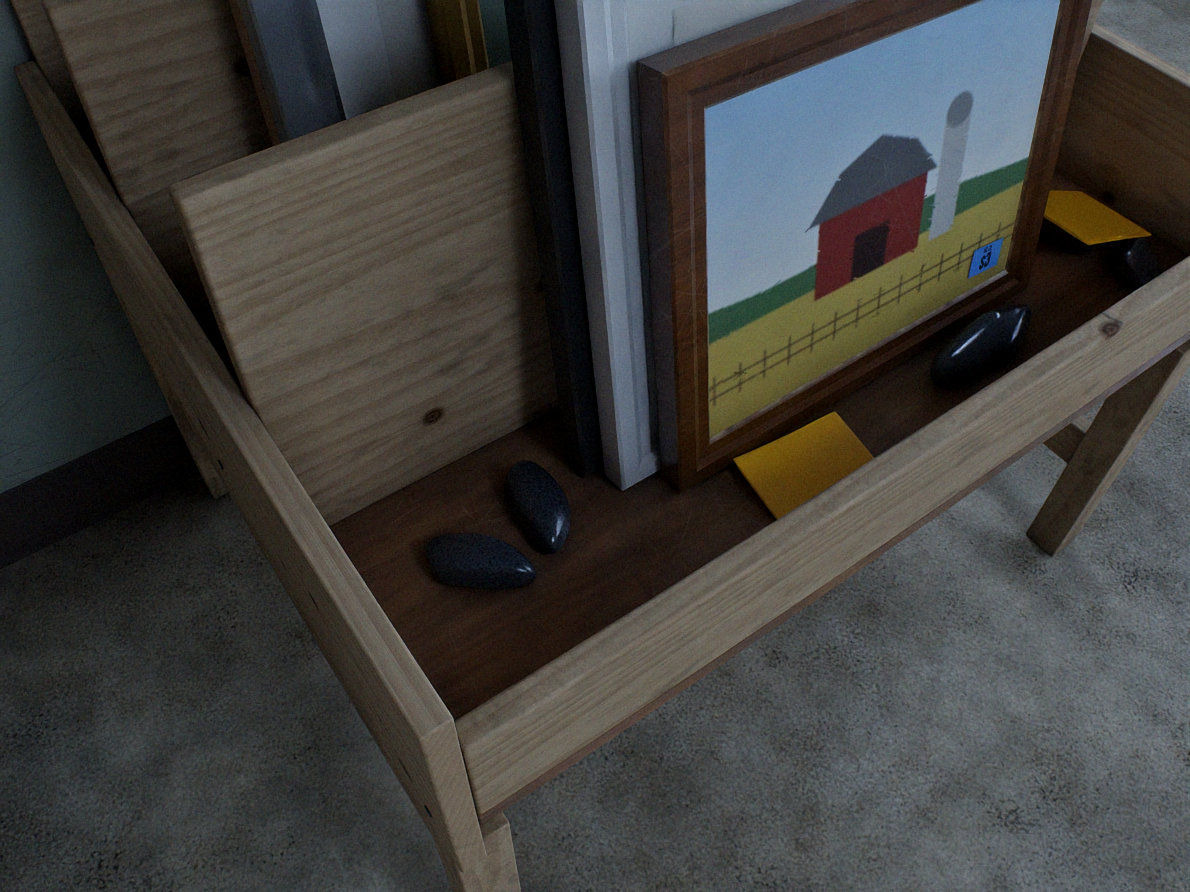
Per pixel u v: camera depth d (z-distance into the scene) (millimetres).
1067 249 845
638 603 628
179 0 595
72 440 1054
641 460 673
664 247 551
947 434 600
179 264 716
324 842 919
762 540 550
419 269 557
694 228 552
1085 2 647
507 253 590
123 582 1090
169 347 639
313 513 509
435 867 907
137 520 1142
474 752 478
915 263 704
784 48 515
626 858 915
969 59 618
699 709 1008
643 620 518
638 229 561
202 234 461
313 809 938
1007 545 1137
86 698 1003
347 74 640
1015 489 1188
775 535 553
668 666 561
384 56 648
